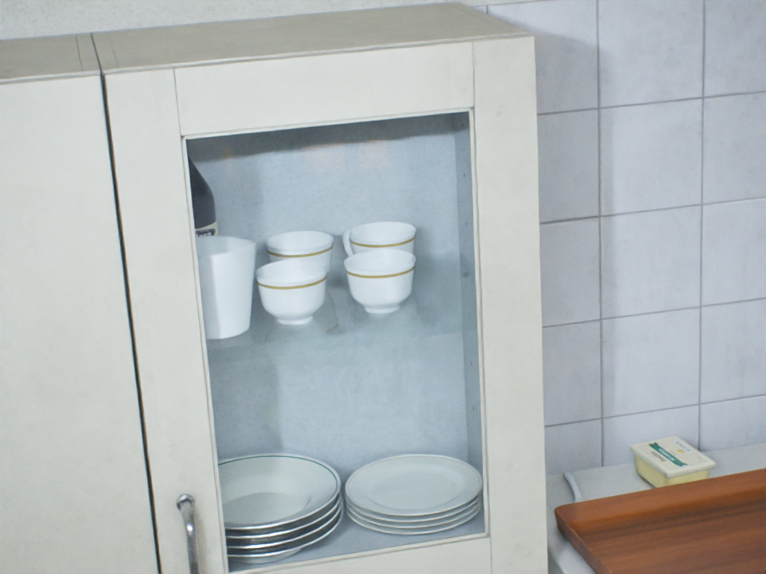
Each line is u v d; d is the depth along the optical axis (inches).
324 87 61.21
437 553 68.91
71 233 60.65
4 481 63.16
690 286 82.48
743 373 84.90
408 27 66.36
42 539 64.32
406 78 61.87
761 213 82.12
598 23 76.82
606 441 84.21
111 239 61.09
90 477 63.97
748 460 82.07
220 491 65.71
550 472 84.00
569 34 76.58
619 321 82.14
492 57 62.42
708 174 80.70
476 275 65.37
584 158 78.80
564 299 80.99
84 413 63.05
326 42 63.46
